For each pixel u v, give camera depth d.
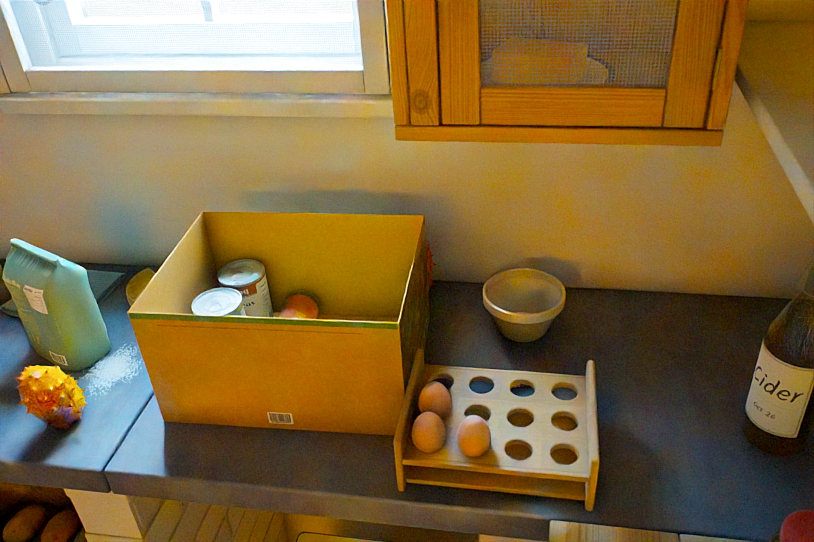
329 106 1.160
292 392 1.011
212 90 1.201
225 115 1.204
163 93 1.229
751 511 0.892
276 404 1.029
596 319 1.219
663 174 1.157
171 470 1.003
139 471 1.005
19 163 1.367
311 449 1.019
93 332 1.179
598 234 1.236
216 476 0.989
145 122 1.270
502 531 0.932
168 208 1.364
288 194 1.301
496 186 1.220
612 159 1.158
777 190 1.138
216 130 1.255
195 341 0.983
